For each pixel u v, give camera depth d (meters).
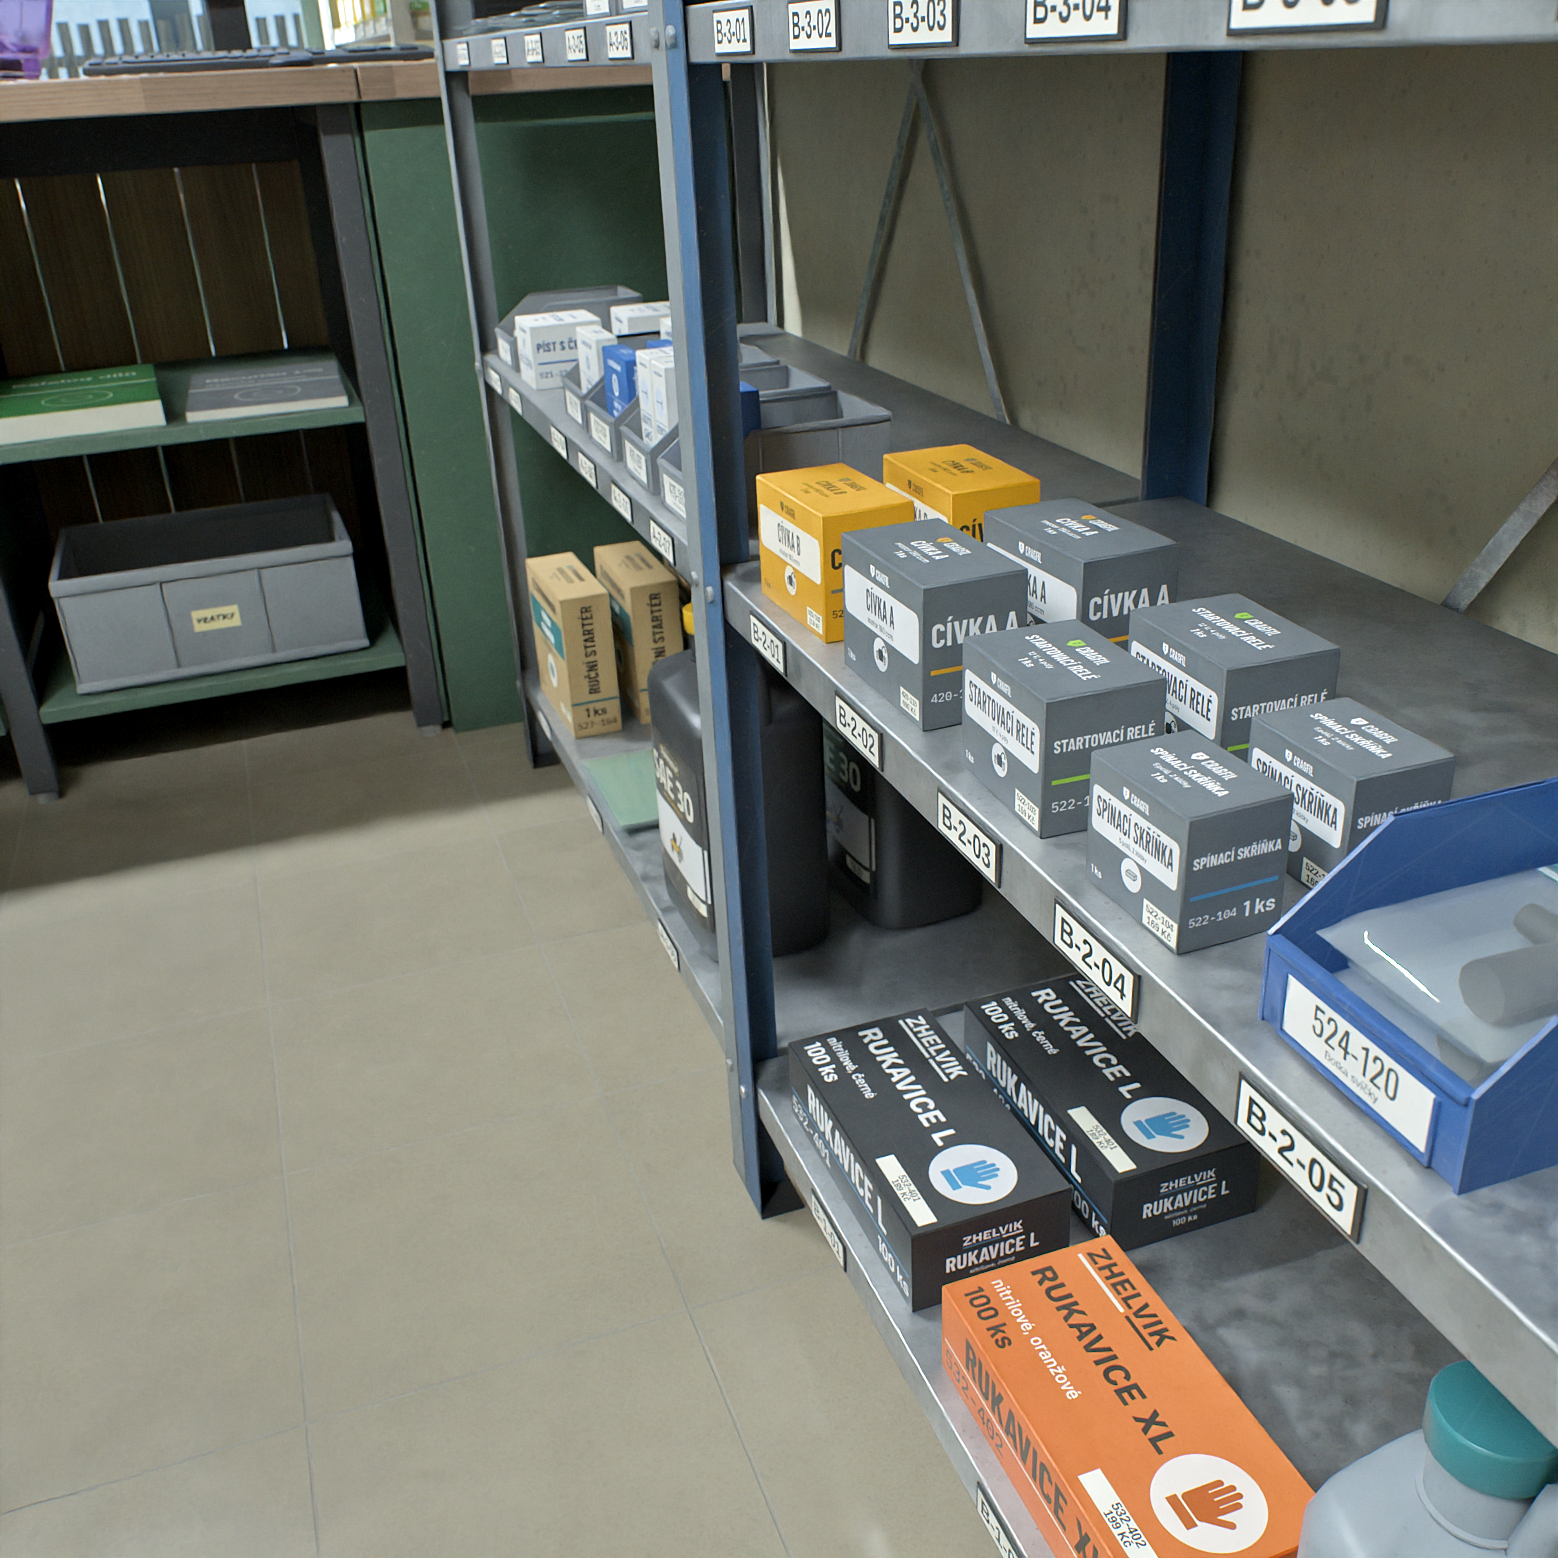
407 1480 1.086
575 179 2.035
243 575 2.126
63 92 1.759
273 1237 1.319
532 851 1.941
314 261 2.505
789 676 0.963
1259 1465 0.823
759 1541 1.029
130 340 2.459
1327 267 1.016
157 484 2.559
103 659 2.104
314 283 2.518
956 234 1.484
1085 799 0.697
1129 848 0.623
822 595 0.927
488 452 1.999
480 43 1.545
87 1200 1.374
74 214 2.362
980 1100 1.116
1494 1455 0.547
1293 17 0.416
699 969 1.417
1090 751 0.686
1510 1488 0.550
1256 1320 1.003
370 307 2.016
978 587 0.789
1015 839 0.699
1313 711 0.663
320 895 1.862
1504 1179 0.480
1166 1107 1.099
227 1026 1.615
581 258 2.078
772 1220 1.310
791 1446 1.097
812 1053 1.178
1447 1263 0.456
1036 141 1.338
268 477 2.615
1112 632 0.829
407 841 1.982
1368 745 0.629
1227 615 0.753
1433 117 0.905
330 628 2.199
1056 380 1.382
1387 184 0.951
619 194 2.062
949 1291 0.947
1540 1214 0.466
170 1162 1.417
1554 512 0.875
